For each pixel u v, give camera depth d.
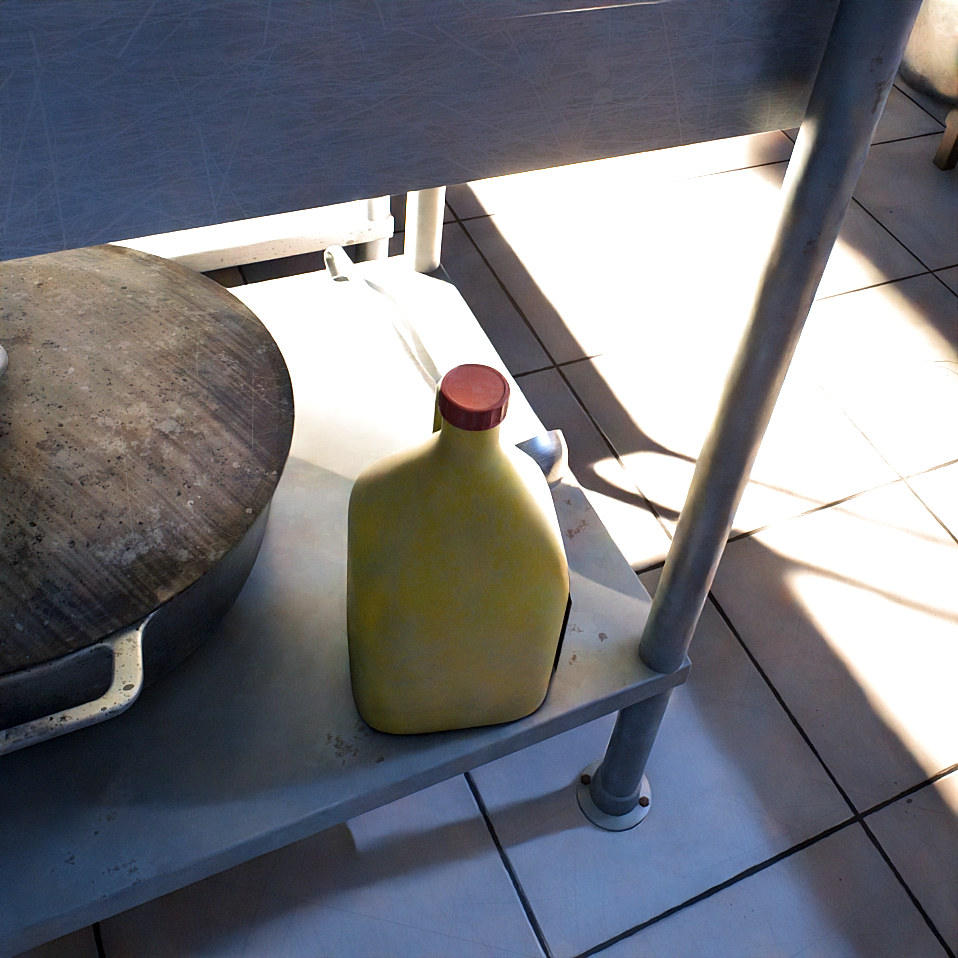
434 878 1.014
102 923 0.949
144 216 0.482
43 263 0.931
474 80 0.515
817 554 1.349
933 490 1.454
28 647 0.700
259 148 0.486
